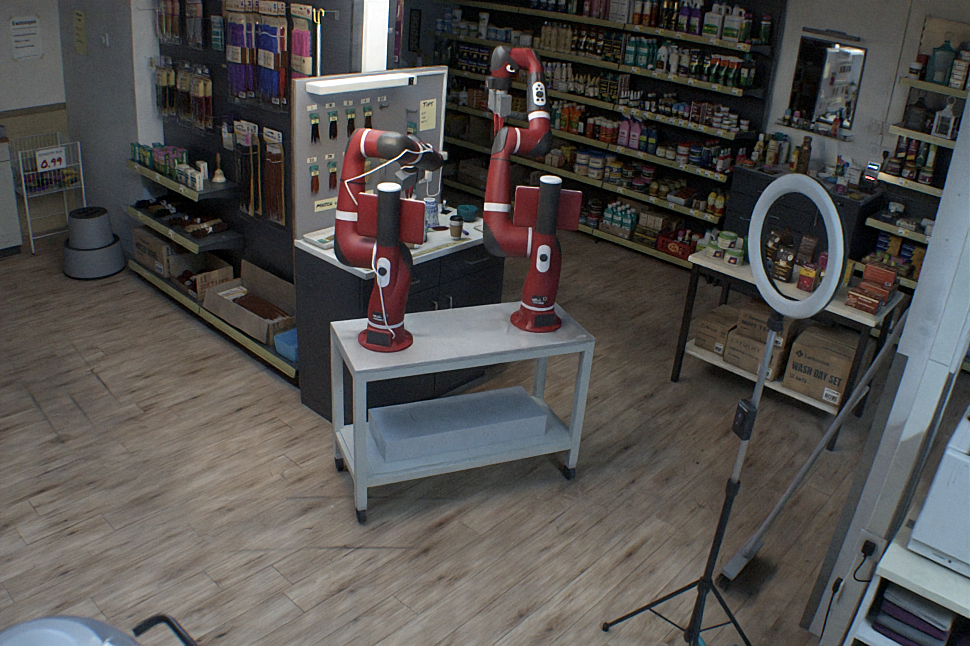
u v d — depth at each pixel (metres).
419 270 3.505
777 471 3.662
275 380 4.036
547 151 3.226
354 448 2.981
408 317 3.233
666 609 2.814
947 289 2.131
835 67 5.152
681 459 3.702
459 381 4.007
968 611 1.787
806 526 3.298
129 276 5.029
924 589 1.853
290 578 2.795
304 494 3.240
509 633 2.660
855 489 2.481
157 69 4.557
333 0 3.441
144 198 4.908
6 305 4.497
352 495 3.267
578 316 5.045
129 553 2.800
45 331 4.257
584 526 3.215
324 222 3.593
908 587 1.882
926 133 4.513
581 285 5.507
